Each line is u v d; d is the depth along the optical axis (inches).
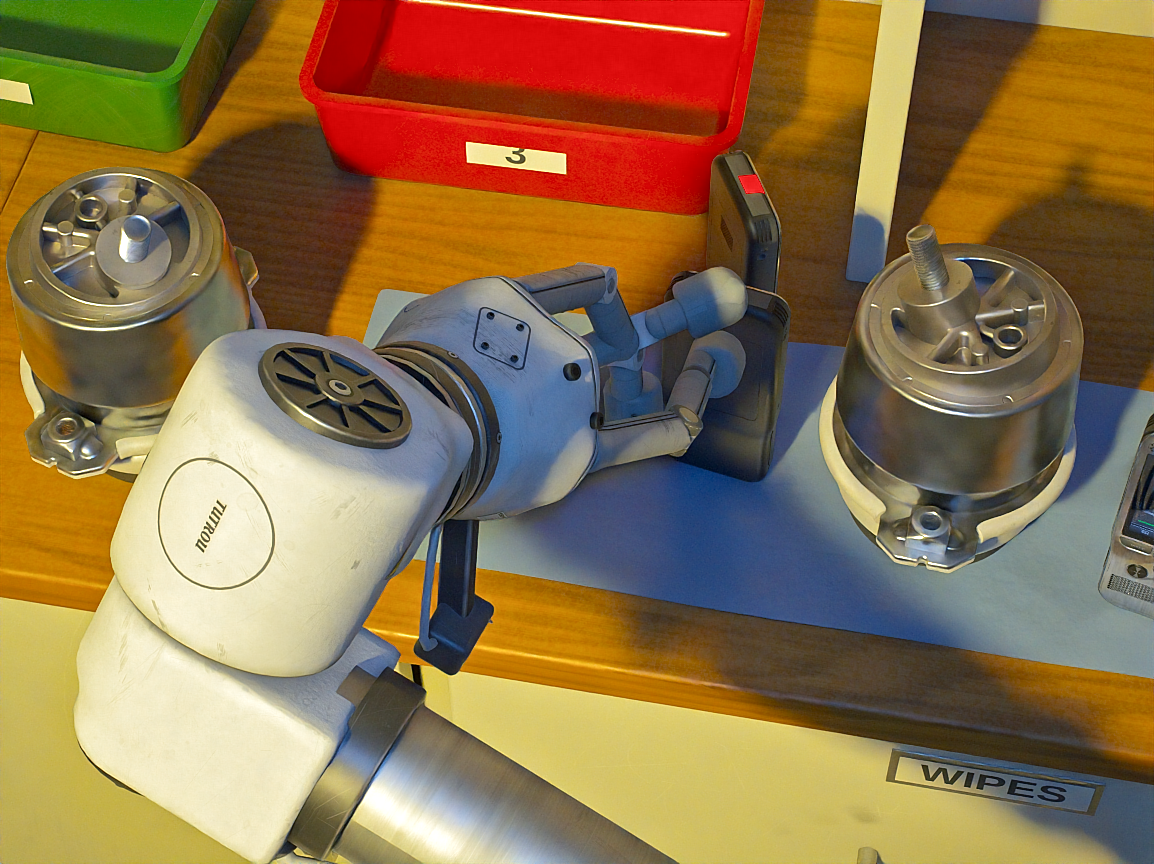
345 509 23.85
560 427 28.86
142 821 47.76
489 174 43.88
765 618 38.59
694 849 43.80
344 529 23.99
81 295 36.51
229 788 25.43
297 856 26.69
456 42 46.96
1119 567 37.63
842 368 37.21
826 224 43.97
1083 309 42.60
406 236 43.91
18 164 45.20
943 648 38.19
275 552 24.00
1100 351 41.99
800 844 42.76
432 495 24.82
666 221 44.06
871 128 39.71
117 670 25.33
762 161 44.99
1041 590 38.81
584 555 39.37
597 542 39.53
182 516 24.24
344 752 25.29
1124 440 40.69
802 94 46.10
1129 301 42.71
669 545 39.47
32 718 44.77
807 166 44.89
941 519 36.79
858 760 39.73
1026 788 39.26
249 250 43.74
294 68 46.72
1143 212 44.05
